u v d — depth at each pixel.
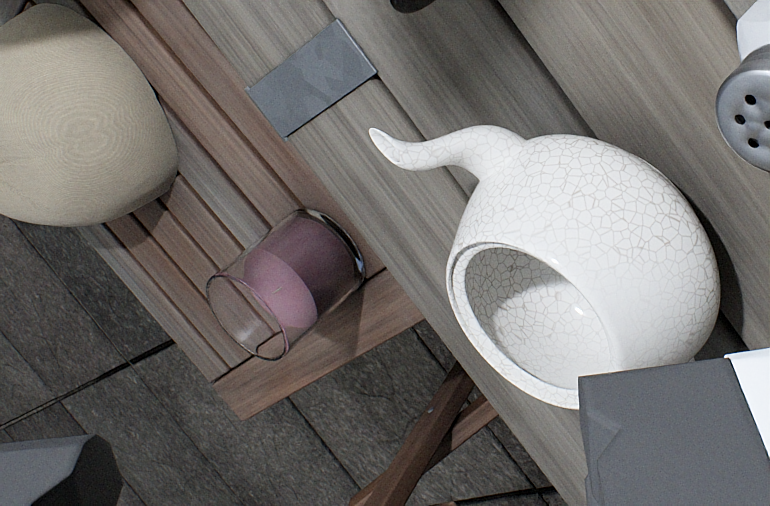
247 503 2.420
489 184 0.521
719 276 0.516
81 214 0.951
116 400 2.523
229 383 1.133
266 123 0.872
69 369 2.577
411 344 1.764
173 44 0.885
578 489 0.709
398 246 0.681
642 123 0.527
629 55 0.511
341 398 1.969
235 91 0.872
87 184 0.928
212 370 1.140
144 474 2.659
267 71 0.663
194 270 1.054
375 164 0.652
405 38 0.585
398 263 0.690
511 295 0.585
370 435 1.980
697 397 0.069
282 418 2.130
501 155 0.524
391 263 0.694
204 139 0.931
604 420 0.068
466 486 1.892
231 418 2.249
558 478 0.715
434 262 0.669
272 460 2.245
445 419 1.143
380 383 1.873
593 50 0.521
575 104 0.544
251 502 2.406
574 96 0.542
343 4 0.597
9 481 0.066
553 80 0.551
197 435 2.380
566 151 0.509
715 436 0.066
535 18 0.530
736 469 0.063
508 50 0.550
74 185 0.925
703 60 0.490
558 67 0.538
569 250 0.480
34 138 0.904
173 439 2.462
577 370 0.565
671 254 0.491
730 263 0.542
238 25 0.655
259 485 2.340
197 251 1.033
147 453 2.582
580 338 0.585
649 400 0.069
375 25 0.592
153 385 2.371
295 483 2.242
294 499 2.282
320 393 2.001
